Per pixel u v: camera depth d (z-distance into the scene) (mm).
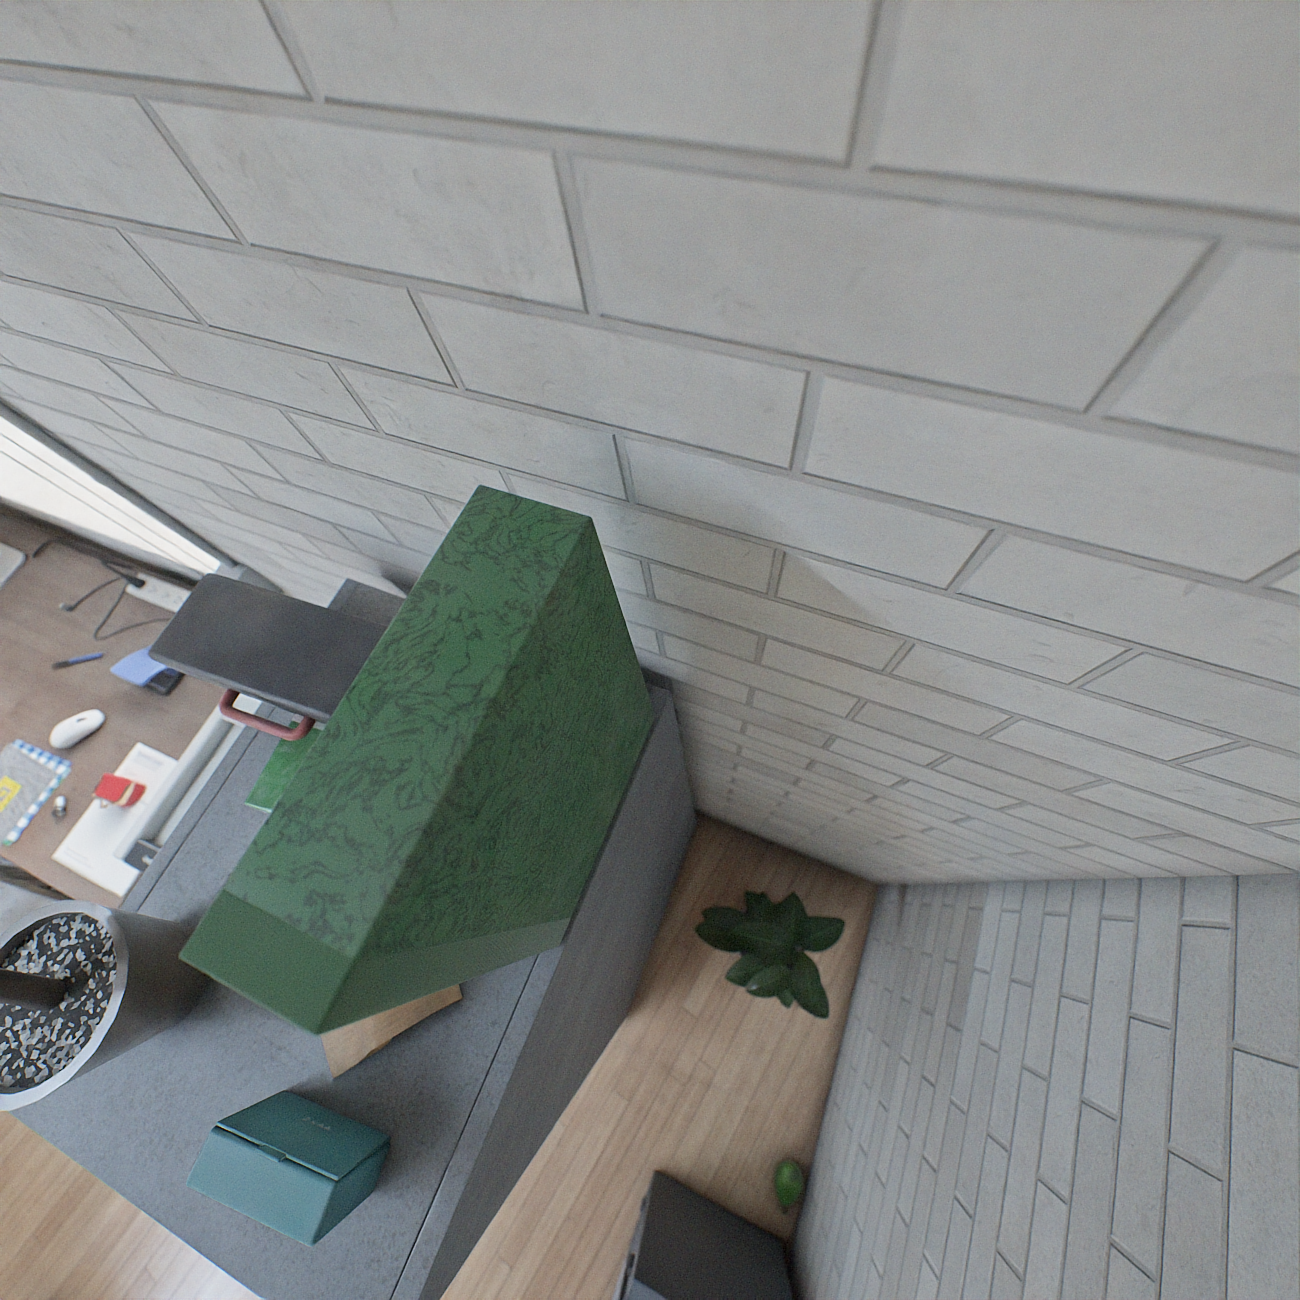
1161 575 262
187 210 293
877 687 486
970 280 184
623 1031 1632
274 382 416
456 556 287
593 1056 1122
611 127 185
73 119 268
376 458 463
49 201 329
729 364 249
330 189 248
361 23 186
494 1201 617
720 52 158
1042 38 134
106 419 633
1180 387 189
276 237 286
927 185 167
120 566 1521
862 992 1543
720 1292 1144
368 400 389
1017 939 890
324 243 277
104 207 316
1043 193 158
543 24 168
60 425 721
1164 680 329
